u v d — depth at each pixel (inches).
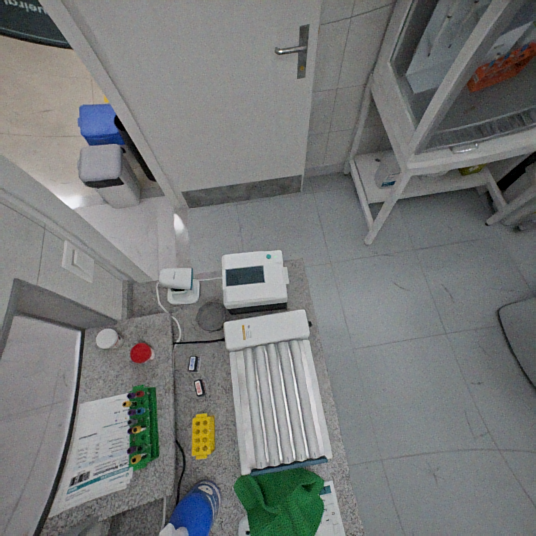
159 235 86.79
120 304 40.09
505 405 69.20
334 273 81.38
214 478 34.53
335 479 34.25
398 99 55.46
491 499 63.84
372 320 76.49
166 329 38.06
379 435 67.14
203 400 37.51
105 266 37.82
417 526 62.08
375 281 80.30
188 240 86.01
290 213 88.62
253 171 79.29
